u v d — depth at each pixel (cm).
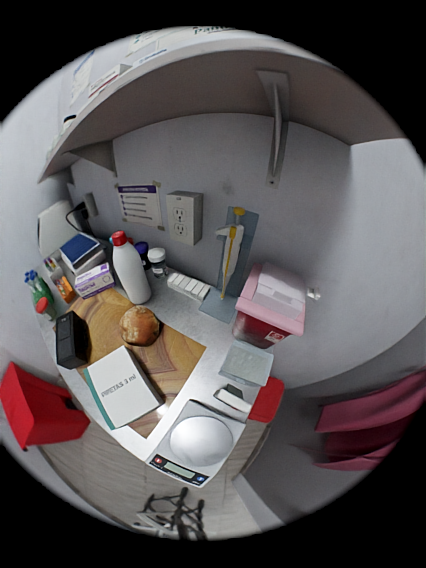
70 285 43.2
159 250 41.6
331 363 39.6
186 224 30.6
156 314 37.8
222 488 32.0
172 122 17.9
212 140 18.8
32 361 51.0
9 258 31.7
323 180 14.3
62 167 31.3
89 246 45.3
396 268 10.7
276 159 15.4
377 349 21.6
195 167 24.3
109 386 20.3
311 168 14.2
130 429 18.2
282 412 66.4
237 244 24.6
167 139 21.4
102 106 5.6
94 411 19.1
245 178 21.7
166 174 28.1
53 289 41.5
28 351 48.6
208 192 27.2
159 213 37.3
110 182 37.1
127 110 9.2
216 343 33.0
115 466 37.8
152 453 13.7
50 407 36.3
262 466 35.3
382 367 16.7
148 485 30.4
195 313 38.4
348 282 21.5
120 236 25.9
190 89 6.3
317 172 14.0
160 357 30.0
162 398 23.9
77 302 38.2
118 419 16.2
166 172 27.7
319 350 39.3
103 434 57.5
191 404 21.2
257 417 51.2
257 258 32.1
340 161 10.1
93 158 24.4
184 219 30.0
